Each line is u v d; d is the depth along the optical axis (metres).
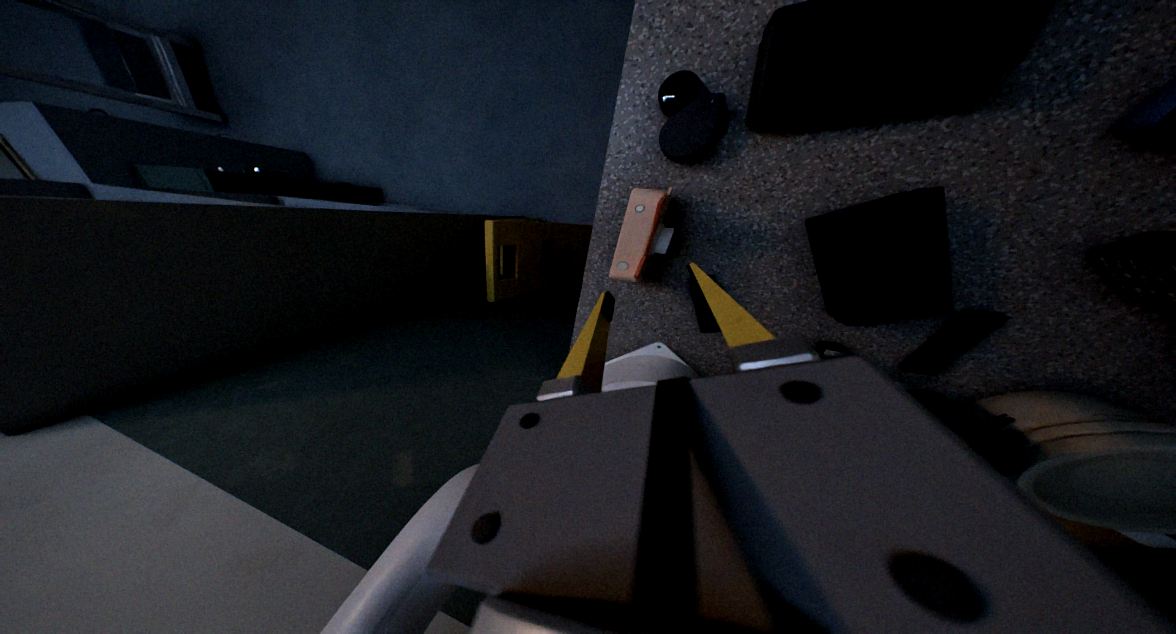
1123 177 0.180
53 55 1.704
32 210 0.304
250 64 1.303
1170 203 0.180
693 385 0.069
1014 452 0.196
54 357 0.343
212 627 0.206
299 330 0.577
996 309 0.232
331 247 0.580
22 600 0.211
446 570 0.057
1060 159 0.185
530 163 1.119
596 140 1.007
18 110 0.889
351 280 0.640
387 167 1.340
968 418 0.218
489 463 0.078
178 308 0.420
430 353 0.601
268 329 0.529
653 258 0.302
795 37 0.172
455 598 0.233
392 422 0.408
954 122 0.191
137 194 0.626
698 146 0.227
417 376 0.519
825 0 0.162
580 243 1.028
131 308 0.382
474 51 0.992
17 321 0.316
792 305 0.281
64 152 0.925
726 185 0.250
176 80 1.328
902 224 0.199
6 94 2.078
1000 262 0.218
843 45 0.168
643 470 0.056
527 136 1.074
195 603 0.217
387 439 0.379
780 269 0.269
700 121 0.219
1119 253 0.183
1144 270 0.178
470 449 0.376
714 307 0.107
